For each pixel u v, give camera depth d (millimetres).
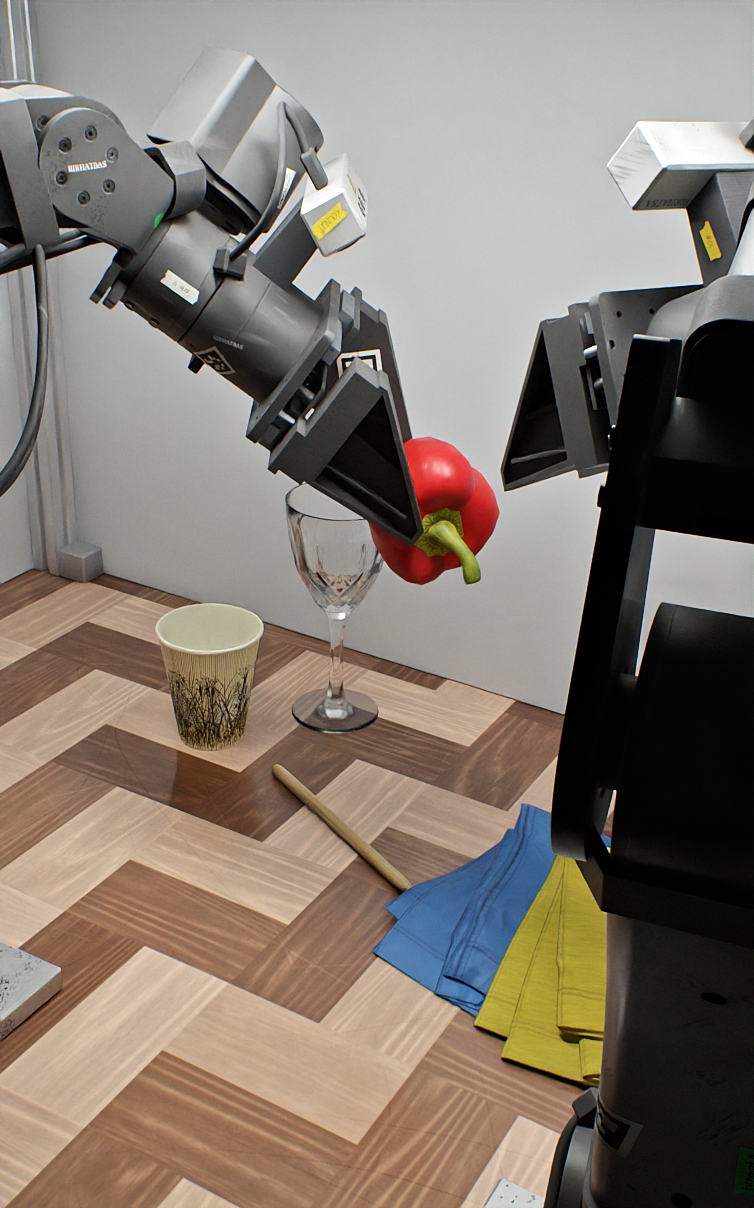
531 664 1109
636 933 356
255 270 741
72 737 1054
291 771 1023
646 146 578
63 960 836
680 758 308
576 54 917
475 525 789
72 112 651
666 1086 427
